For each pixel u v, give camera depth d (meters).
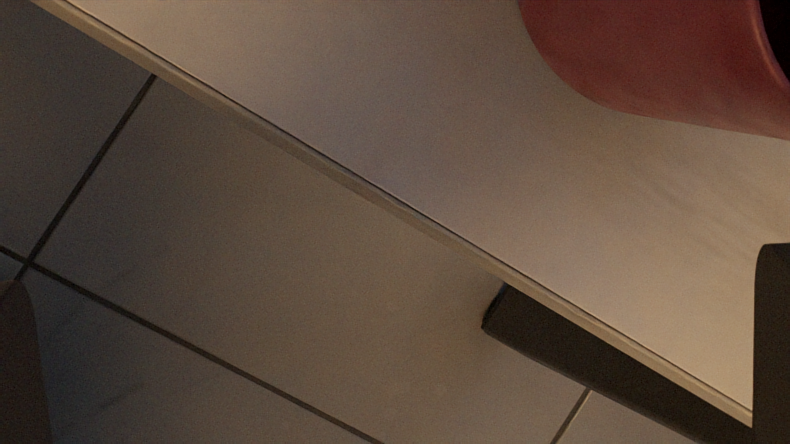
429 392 1.246
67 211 1.114
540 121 0.386
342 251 1.197
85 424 1.146
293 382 1.201
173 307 1.155
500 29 0.378
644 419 1.325
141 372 1.155
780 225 0.418
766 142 0.412
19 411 0.106
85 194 1.117
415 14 0.369
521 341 1.169
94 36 0.370
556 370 1.148
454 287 1.238
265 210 1.169
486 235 0.386
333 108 0.366
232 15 0.353
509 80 0.381
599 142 0.393
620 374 1.046
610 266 0.401
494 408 1.270
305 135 0.364
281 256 1.180
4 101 1.084
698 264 0.410
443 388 1.250
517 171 0.386
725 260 0.413
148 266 1.143
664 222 0.404
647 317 0.407
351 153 0.369
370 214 1.201
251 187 1.162
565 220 0.393
